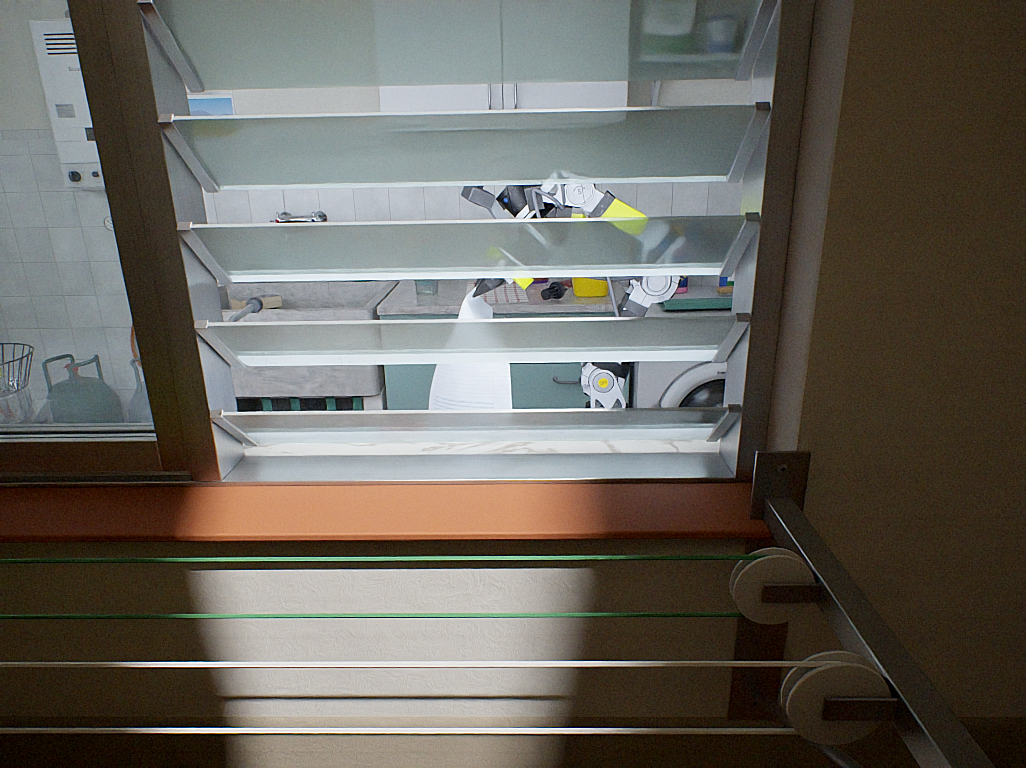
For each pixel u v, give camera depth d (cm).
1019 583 81.5
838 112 65.8
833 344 72.4
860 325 71.7
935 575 81.4
